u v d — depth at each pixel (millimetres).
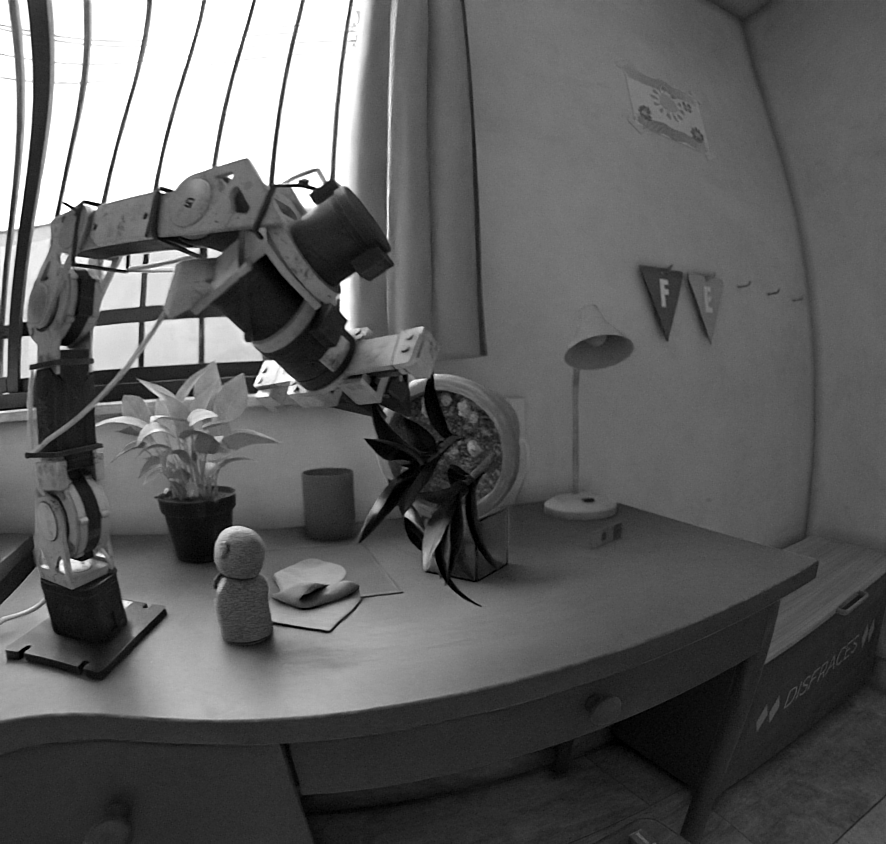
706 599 555
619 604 574
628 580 643
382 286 874
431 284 888
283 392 473
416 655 480
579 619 544
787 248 1413
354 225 339
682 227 1228
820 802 809
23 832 291
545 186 1084
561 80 1088
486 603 601
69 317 390
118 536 801
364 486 989
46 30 721
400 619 561
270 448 925
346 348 414
